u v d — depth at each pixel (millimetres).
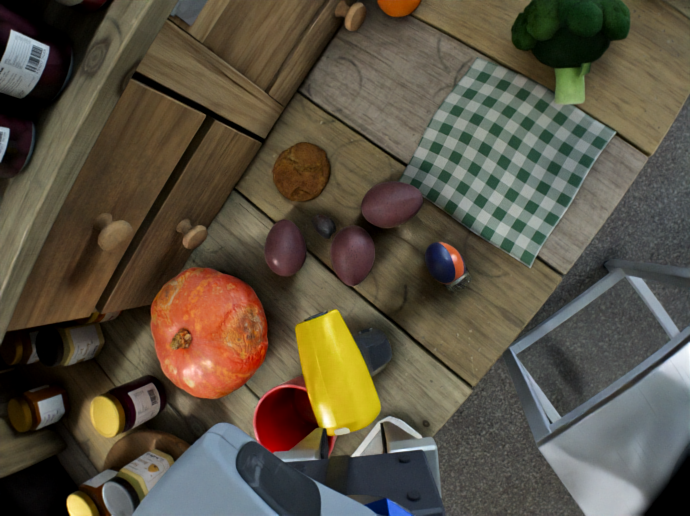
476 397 1025
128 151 379
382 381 497
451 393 468
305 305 539
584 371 940
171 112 395
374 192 463
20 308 376
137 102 352
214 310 479
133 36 295
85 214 381
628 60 423
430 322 483
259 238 570
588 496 432
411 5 484
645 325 898
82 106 304
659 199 905
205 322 475
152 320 520
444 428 1046
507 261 458
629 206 930
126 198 417
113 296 502
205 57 385
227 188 570
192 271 523
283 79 515
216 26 381
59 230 364
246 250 575
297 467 183
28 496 582
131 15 292
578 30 357
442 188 487
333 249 477
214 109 444
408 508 145
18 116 305
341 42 546
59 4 329
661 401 414
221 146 497
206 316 477
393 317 498
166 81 365
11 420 610
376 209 457
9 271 328
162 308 505
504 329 454
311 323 344
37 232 330
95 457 659
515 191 459
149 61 335
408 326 491
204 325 474
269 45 462
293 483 113
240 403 563
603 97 431
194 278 509
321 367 330
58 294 413
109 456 592
